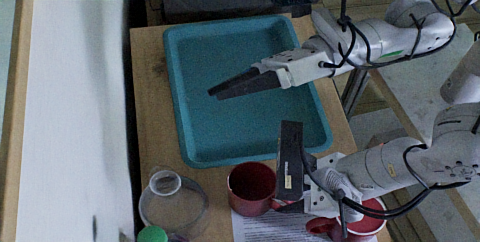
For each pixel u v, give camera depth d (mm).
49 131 467
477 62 1023
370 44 691
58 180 470
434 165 554
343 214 618
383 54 714
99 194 633
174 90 974
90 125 647
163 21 1306
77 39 653
